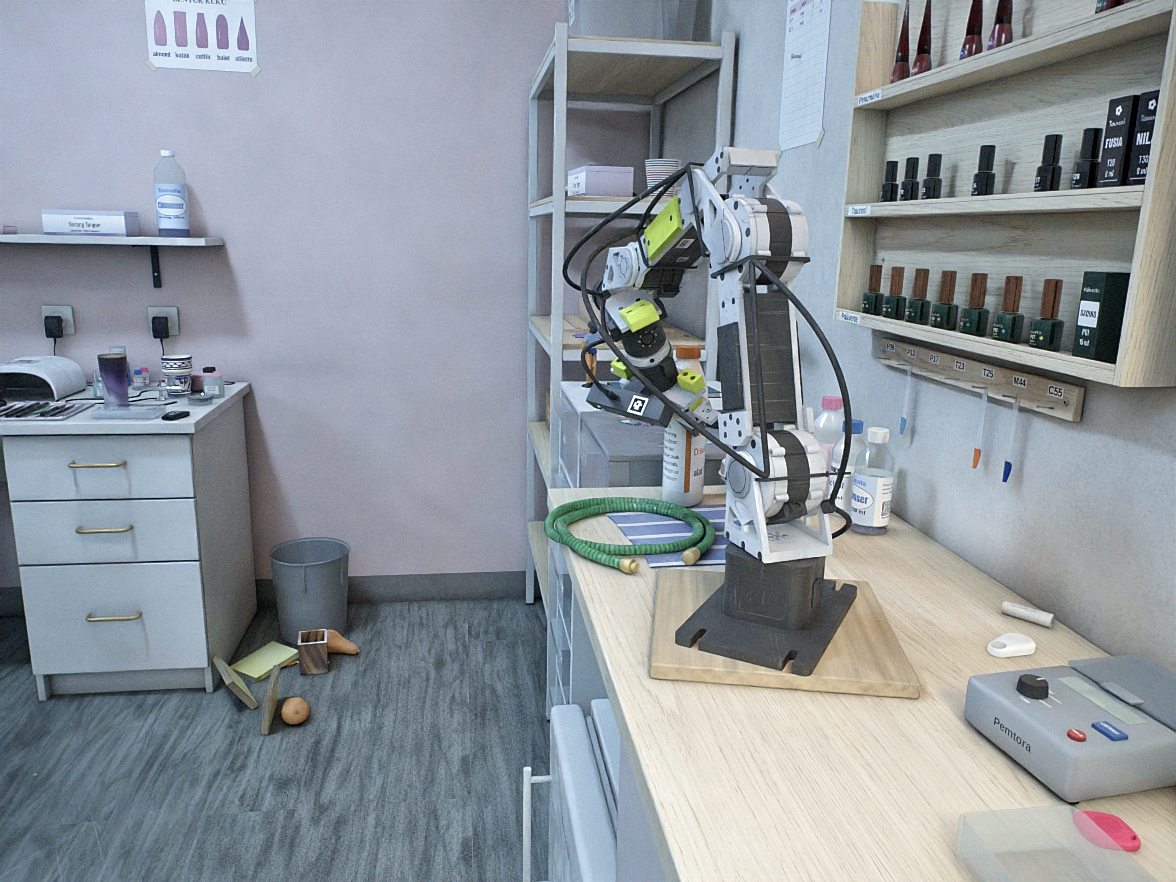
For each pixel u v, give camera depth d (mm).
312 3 2530
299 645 2446
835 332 1467
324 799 1942
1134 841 572
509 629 2792
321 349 2754
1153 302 734
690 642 806
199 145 2574
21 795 1934
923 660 827
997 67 933
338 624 2698
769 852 564
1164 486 783
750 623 839
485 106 2656
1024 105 954
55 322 2580
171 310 2659
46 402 2304
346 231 2684
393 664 2551
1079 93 869
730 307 854
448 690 2414
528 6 2609
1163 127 701
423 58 2603
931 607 946
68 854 1756
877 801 618
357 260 2708
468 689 2421
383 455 2857
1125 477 829
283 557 2748
